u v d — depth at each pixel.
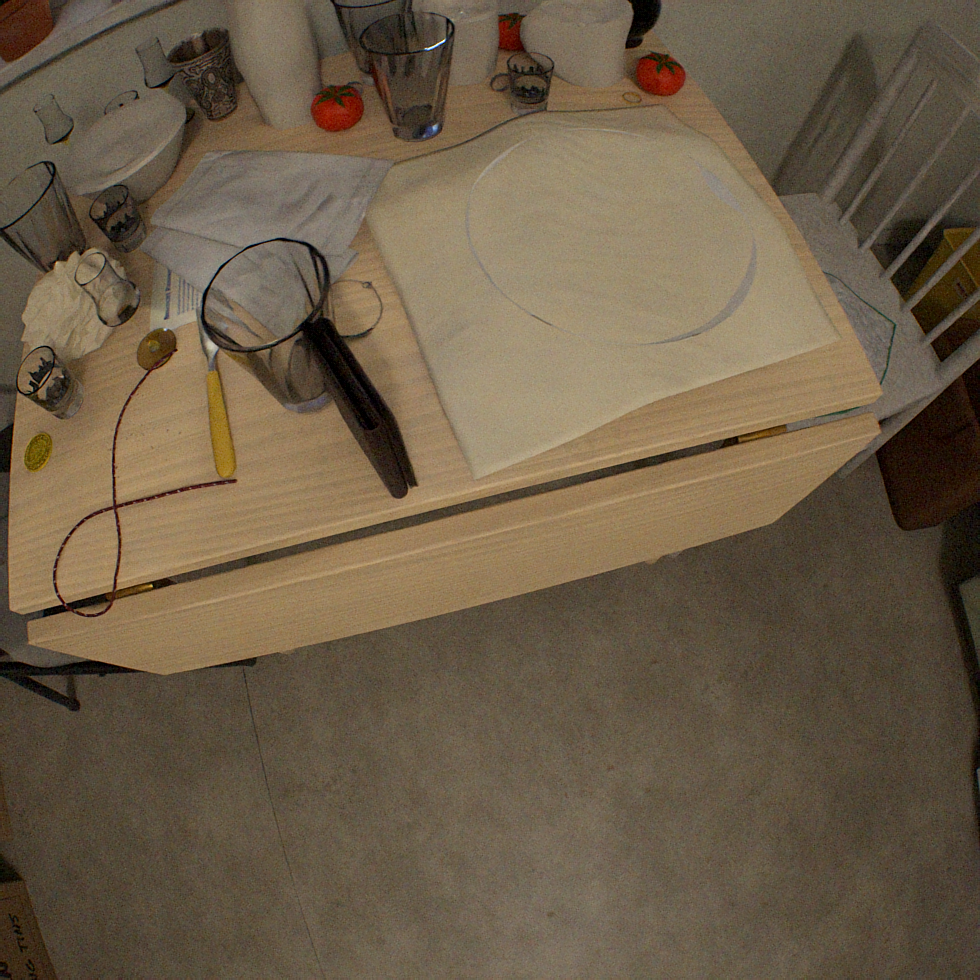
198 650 0.624
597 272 0.501
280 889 1.011
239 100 0.622
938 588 1.170
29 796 1.038
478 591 0.673
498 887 1.019
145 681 1.130
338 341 0.392
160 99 0.536
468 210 0.521
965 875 0.961
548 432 0.478
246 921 0.986
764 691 1.120
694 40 0.803
